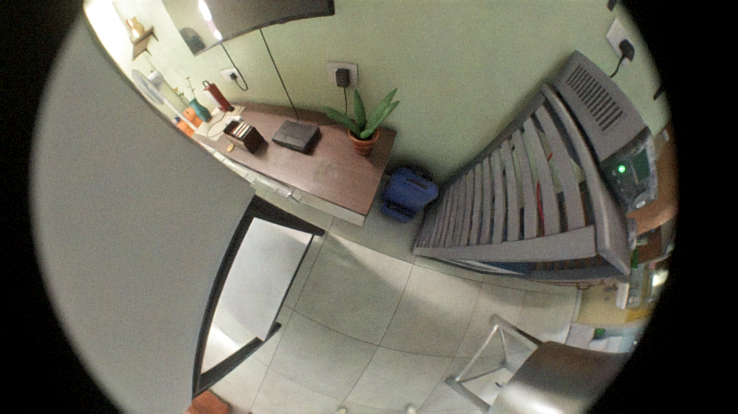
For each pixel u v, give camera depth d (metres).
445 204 0.647
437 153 0.634
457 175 0.603
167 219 0.104
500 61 0.209
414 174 0.651
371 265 0.852
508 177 0.283
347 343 0.649
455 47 0.247
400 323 0.690
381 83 0.450
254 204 0.298
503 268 0.396
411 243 0.892
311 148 0.596
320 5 0.216
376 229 0.940
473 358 0.459
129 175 0.053
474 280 0.747
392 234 0.922
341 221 0.970
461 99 0.368
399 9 0.219
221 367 0.207
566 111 0.104
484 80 0.278
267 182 0.879
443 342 0.595
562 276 0.193
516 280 0.681
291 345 0.632
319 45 0.380
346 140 0.604
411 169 0.702
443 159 0.649
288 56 0.444
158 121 0.071
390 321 0.701
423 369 0.519
